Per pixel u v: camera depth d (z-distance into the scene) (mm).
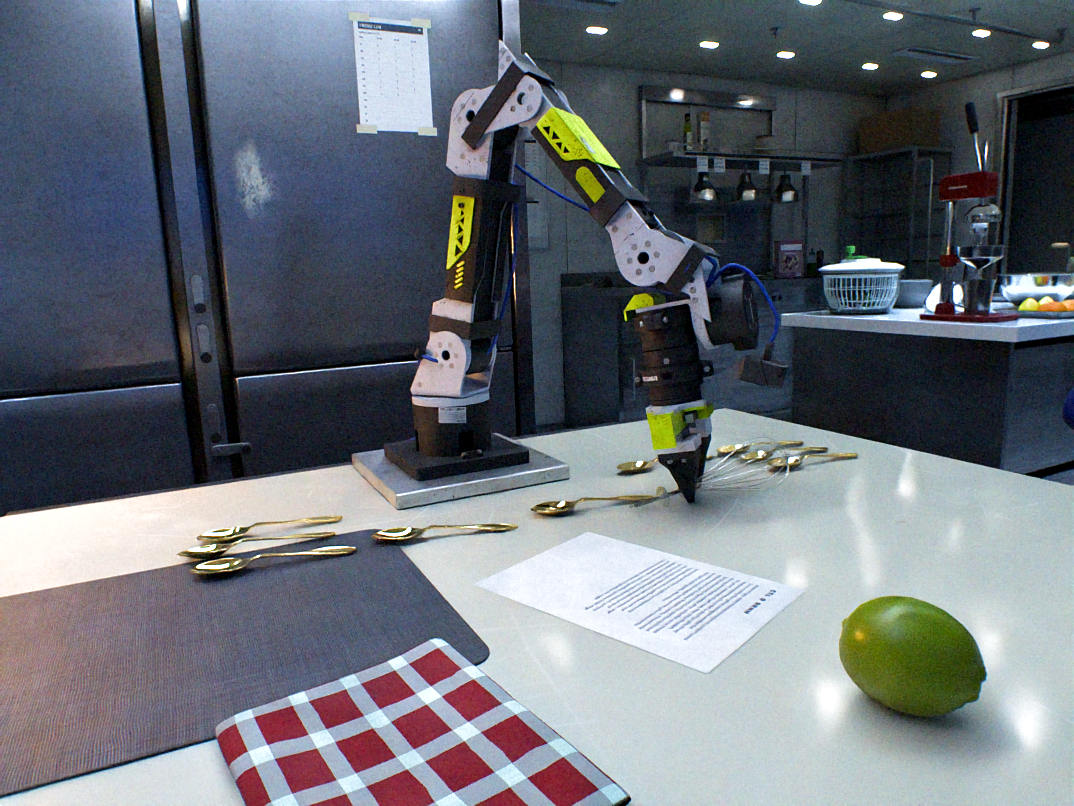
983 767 347
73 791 356
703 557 617
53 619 541
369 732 385
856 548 621
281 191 1364
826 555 609
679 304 715
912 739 371
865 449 939
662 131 4433
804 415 2492
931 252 5066
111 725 407
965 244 4837
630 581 575
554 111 724
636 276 717
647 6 3240
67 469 1277
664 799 338
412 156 1463
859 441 981
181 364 1379
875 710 397
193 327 1333
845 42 3876
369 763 361
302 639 499
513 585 576
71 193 1217
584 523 711
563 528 700
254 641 499
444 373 848
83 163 1218
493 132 772
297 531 721
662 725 393
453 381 844
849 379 2304
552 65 4053
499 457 854
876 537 643
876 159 5170
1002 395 1869
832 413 2382
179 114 1270
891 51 4069
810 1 3224
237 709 419
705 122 4144
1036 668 428
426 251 1506
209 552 642
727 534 667
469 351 836
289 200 1373
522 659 467
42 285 1219
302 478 912
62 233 1220
